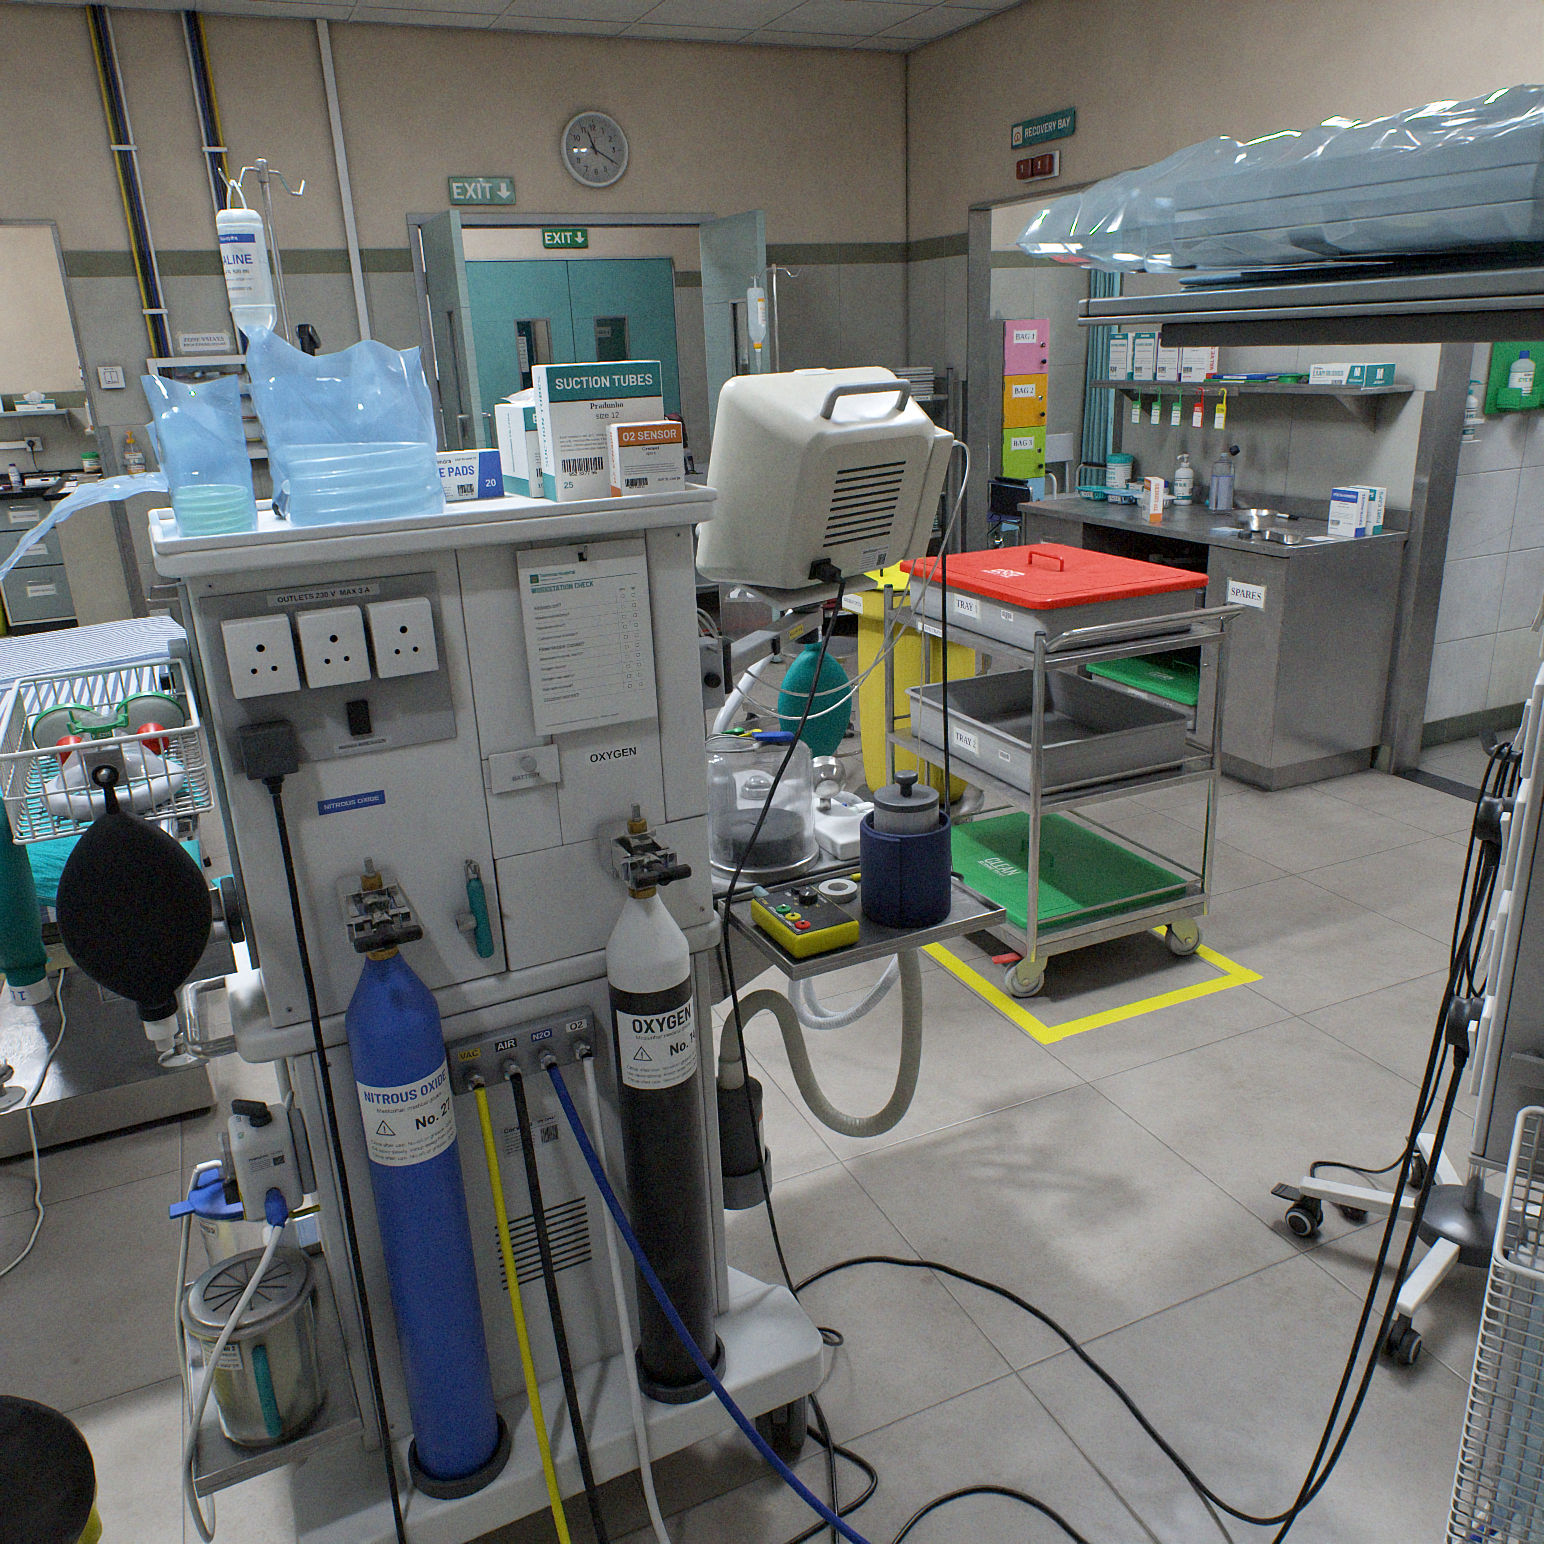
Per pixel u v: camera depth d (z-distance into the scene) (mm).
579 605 1413
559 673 1424
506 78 5756
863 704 3899
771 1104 2709
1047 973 3207
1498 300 602
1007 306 8016
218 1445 1428
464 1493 1541
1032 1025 2970
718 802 1991
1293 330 763
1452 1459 1811
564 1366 1569
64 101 5119
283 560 1244
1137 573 2994
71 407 7968
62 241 5245
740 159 6288
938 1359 2021
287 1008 1405
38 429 7928
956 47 6092
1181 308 789
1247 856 3851
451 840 1437
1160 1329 2063
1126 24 5048
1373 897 3547
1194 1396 1933
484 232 8119
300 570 1286
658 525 1408
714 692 1587
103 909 1022
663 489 1427
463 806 1432
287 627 1264
